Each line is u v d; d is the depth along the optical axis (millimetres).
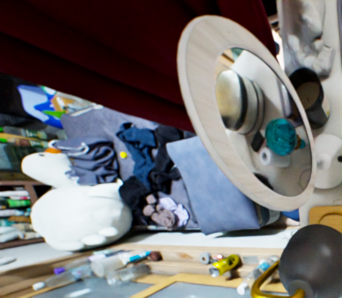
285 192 169
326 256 172
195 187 894
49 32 190
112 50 228
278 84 172
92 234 950
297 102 207
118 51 228
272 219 1154
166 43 201
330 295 174
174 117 383
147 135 1039
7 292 723
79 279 877
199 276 756
